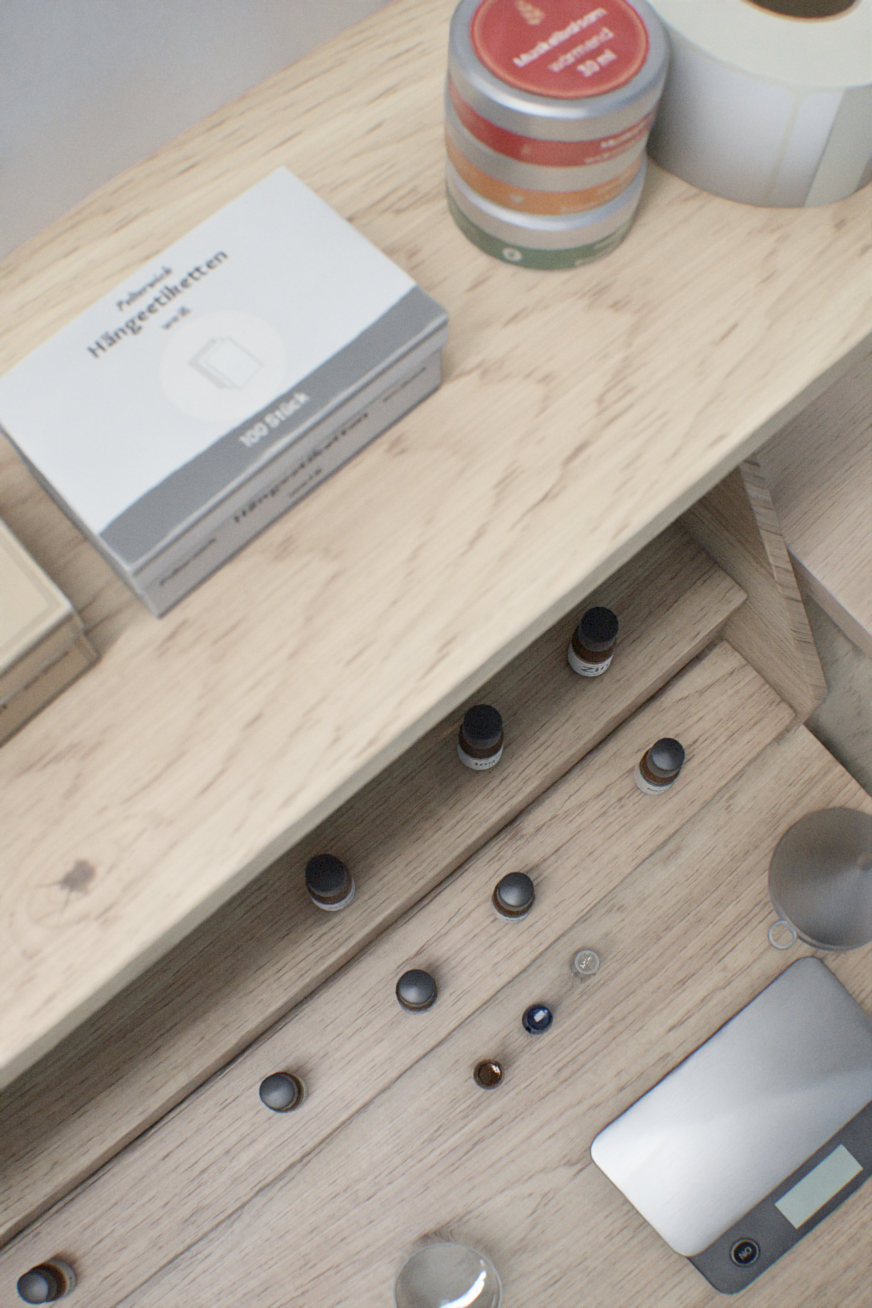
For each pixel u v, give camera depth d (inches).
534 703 32.77
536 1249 34.45
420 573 13.92
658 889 37.40
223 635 13.71
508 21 12.64
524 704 32.76
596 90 12.38
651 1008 36.43
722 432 14.43
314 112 15.65
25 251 15.06
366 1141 35.30
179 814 13.17
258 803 13.21
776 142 14.12
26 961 12.72
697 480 14.33
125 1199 32.11
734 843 37.79
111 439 12.60
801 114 13.63
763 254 15.12
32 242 15.09
